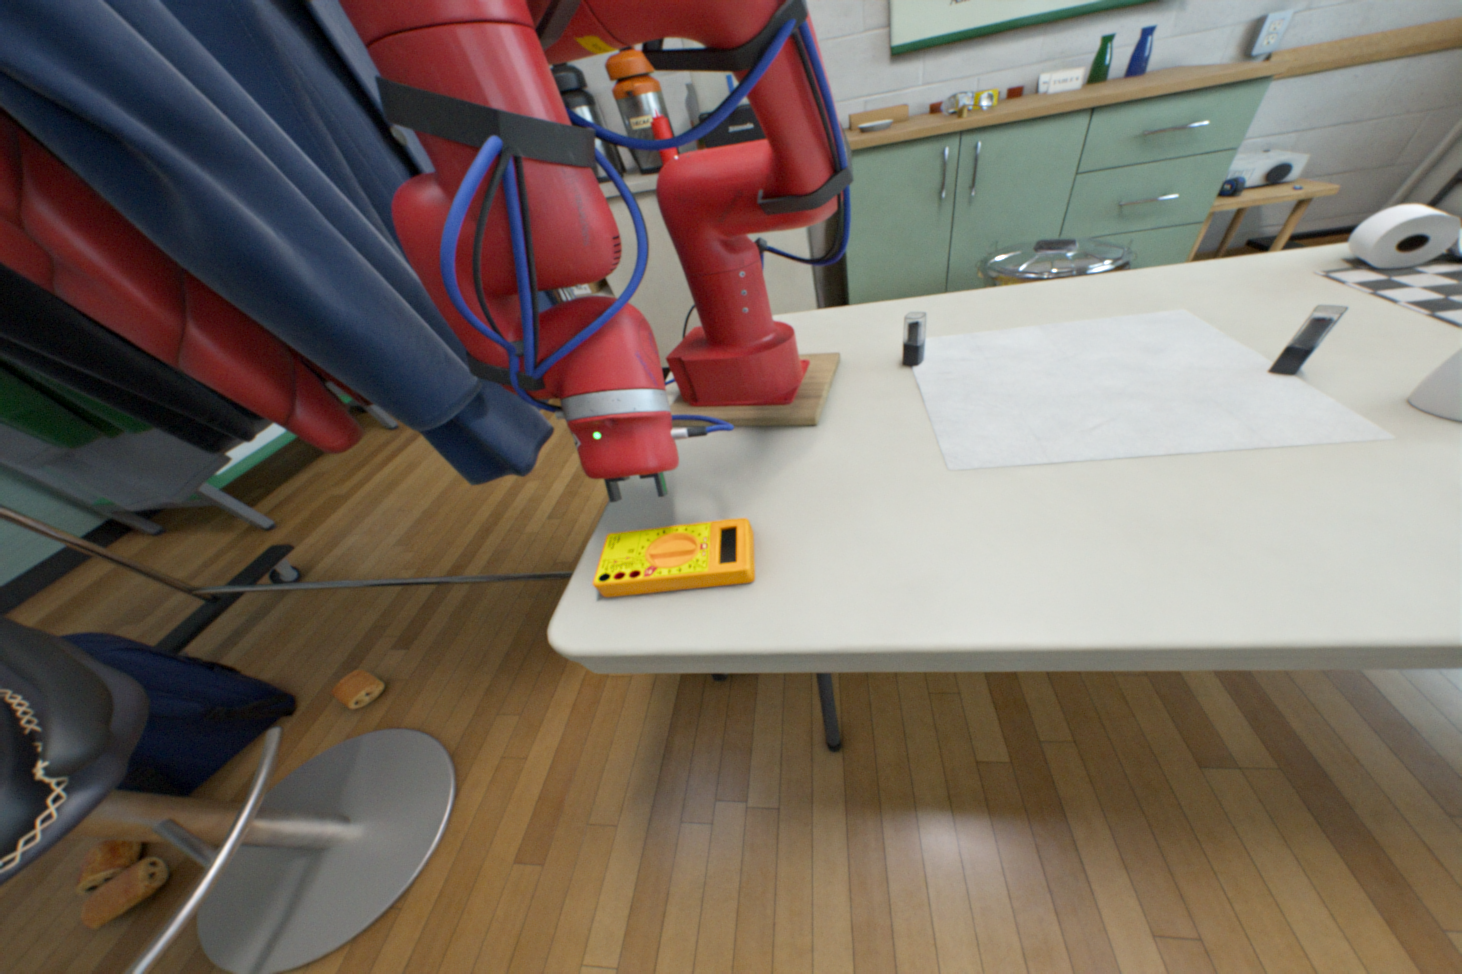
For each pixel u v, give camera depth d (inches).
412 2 8.21
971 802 32.70
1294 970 24.95
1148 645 12.15
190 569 68.21
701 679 42.83
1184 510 15.14
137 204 12.87
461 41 8.66
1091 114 59.03
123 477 26.43
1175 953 26.04
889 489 18.04
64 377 18.28
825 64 71.23
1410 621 11.54
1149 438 17.91
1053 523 15.56
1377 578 12.48
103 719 19.82
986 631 13.05
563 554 58.38
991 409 20.93
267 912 33.78
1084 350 23.51
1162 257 71.56
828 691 33.73
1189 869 28.49
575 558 57.50
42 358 17.71
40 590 69.81
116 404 19.56
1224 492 15.44
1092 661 13.31
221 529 75.24
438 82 8.98
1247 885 27.60
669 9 10.02
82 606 65.47
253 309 15.31
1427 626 11.40
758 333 21.58
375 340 17.07
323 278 15.72
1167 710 35.14
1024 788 32.84
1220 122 58.78
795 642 13.70
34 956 34.36
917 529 16.28
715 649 13.99
